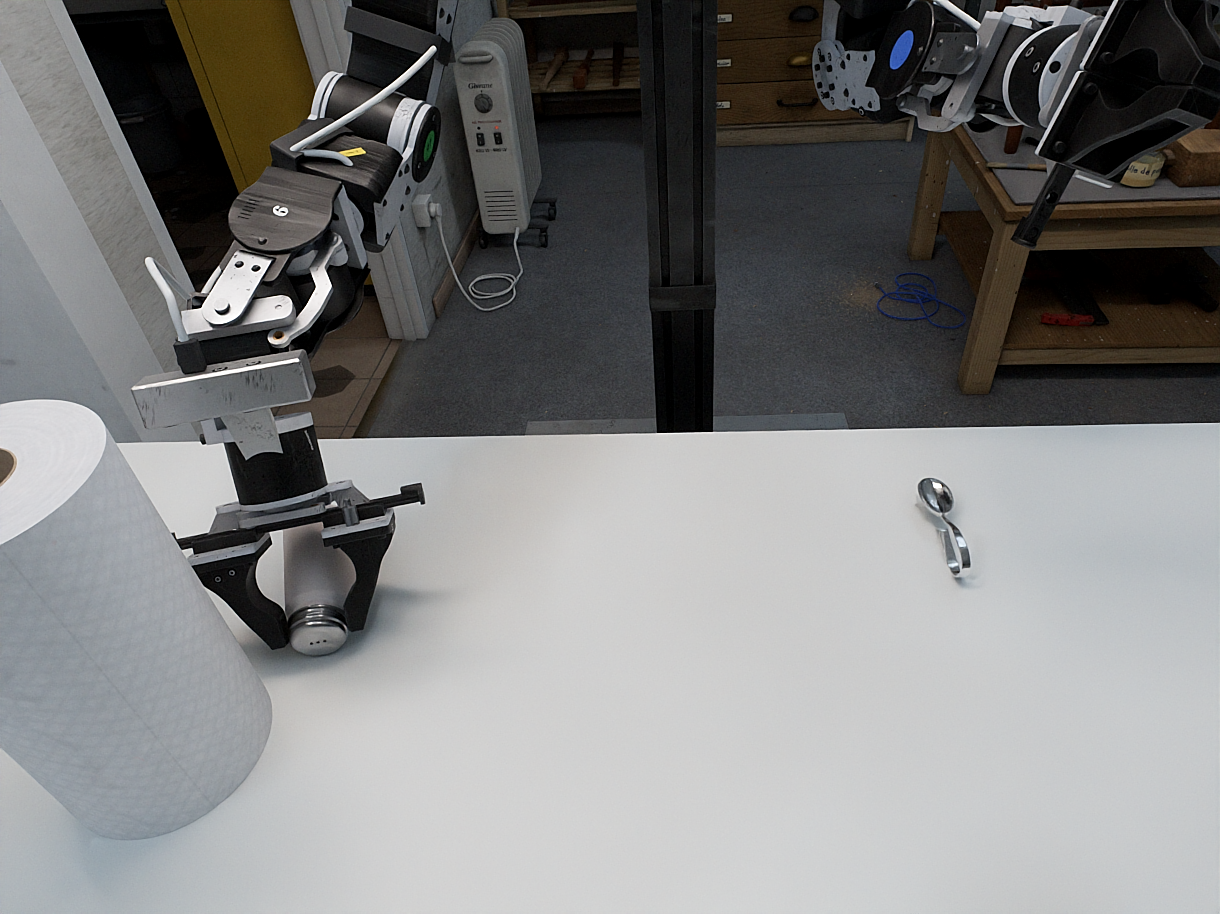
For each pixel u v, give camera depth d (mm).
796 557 606
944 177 2224
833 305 2237
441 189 2384
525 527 650
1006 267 1683
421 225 2178
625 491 674
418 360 2181
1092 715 494
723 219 2691
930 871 433
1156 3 386
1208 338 1776
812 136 3123
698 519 643
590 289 2403
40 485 367
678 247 731
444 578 616
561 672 545
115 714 414
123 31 3474
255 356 499
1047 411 1831
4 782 513
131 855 472
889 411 1872
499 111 2290
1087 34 422
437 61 615
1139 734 482
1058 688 509
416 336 2259
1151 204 1571
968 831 447
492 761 500
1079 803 454
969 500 637
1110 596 559
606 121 3493
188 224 2985
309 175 538
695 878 439
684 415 856
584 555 623
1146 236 1633
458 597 601
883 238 2509
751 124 3085
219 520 533
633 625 570
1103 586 565
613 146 3264
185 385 445
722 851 449
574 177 3053
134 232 1107
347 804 486
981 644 537
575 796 479
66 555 364
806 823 457
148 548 410
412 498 553
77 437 393
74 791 440
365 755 509
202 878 459
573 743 505
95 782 436
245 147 2174
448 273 2419
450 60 2075
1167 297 1876
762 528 631
